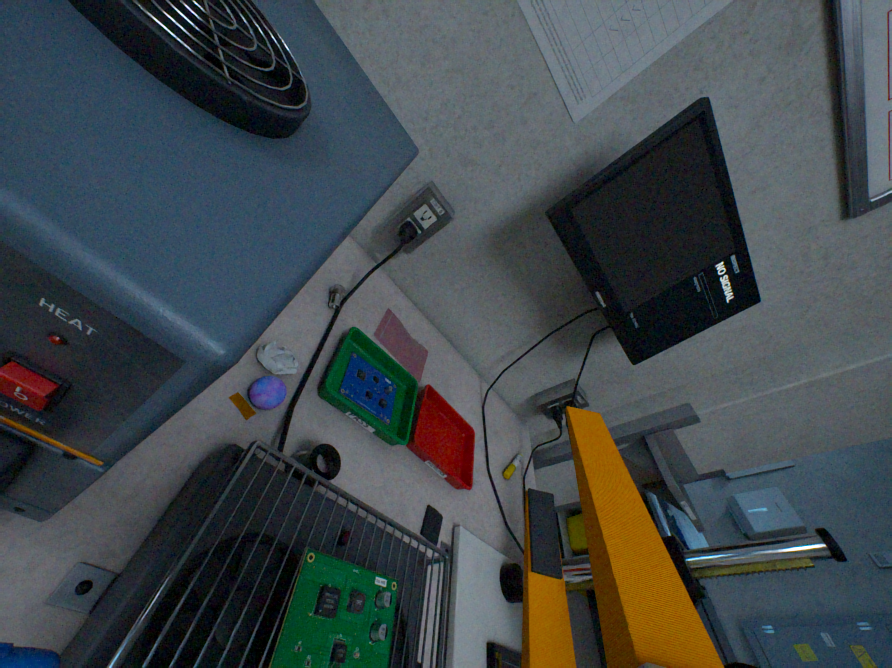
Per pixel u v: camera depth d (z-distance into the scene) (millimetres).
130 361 96
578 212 474
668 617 58
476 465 657
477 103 513
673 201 467
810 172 525
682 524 2764
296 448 370
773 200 554
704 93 478
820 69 451
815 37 433
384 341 594
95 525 228
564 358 813
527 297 717
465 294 728
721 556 394
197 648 201
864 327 669
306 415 399
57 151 82
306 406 404
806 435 769
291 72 173
